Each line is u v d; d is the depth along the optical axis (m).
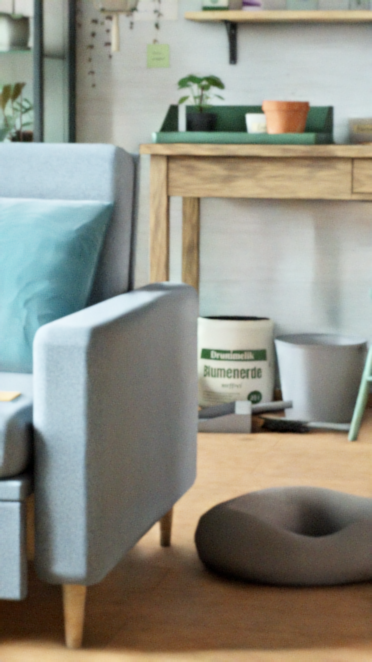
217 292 5.591
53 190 3.560
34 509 2.927
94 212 3.469
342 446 4.861
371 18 5.210
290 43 5.443
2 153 3.593
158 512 3.331
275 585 3.398
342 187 4.915
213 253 5.578
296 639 3.045
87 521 2.897
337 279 5.504
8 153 3.591
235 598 3.303
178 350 3.465
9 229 3.435
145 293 3.421
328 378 5.154
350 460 4.661
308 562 3.363
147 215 5.609
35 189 3.568
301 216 5.503
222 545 3.411
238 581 3.425
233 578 3.447
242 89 5.493
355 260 5.485
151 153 4.979
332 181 4.919
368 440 4.957
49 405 2.883
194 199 5.466
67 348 2.864
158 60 5.537
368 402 5.518
